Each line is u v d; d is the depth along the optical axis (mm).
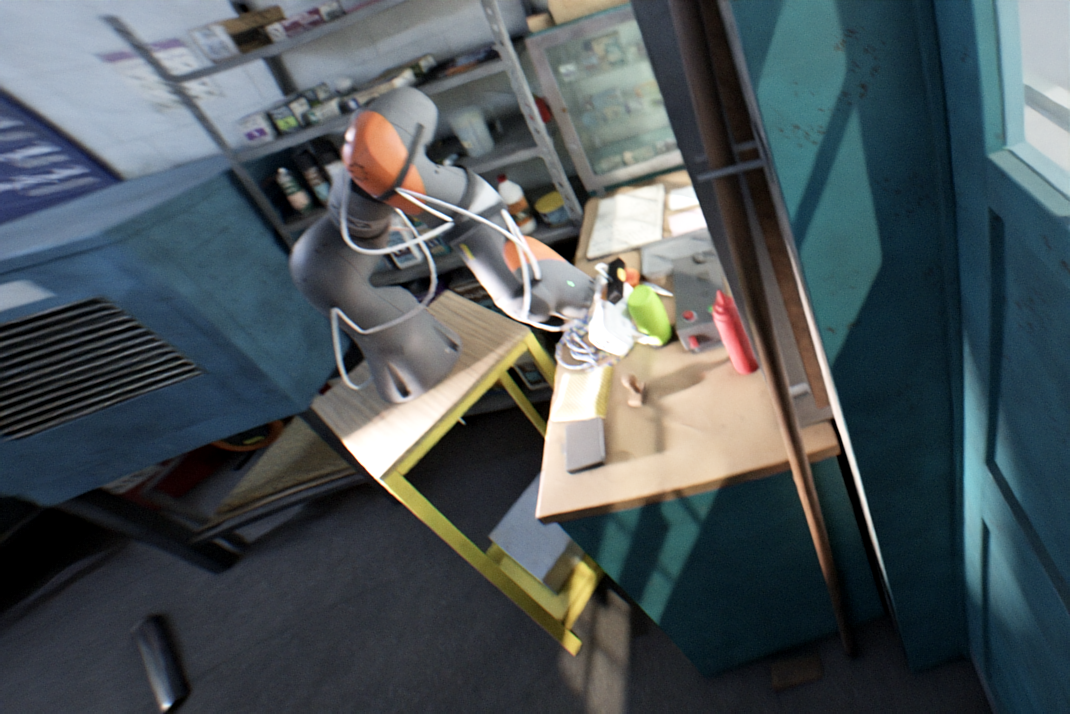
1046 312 399
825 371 705
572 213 1775
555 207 1803
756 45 426
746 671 1159
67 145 1720
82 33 1611
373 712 1282
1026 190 361
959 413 642
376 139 771
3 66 1618
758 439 869
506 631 1342
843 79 450
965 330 565
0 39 1590
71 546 2030
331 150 1590
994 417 561
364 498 1824
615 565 884
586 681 1209
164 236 1298
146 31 1637
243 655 1490
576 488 829
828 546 883
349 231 891
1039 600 511
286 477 1727
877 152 481
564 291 1012
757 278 594
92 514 1519
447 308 1346
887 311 556
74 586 1876
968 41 387
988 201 429
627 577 908
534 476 1817
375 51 1838
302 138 1501
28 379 1375
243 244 1495
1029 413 470
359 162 756
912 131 480
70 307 1391
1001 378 528
